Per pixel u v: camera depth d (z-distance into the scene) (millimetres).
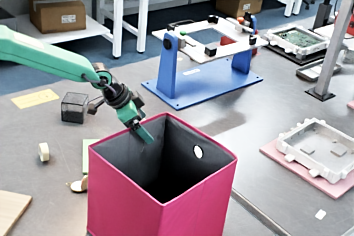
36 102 1808
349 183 1629
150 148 1376
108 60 4013
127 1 4669
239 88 2114
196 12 5244
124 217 1159
